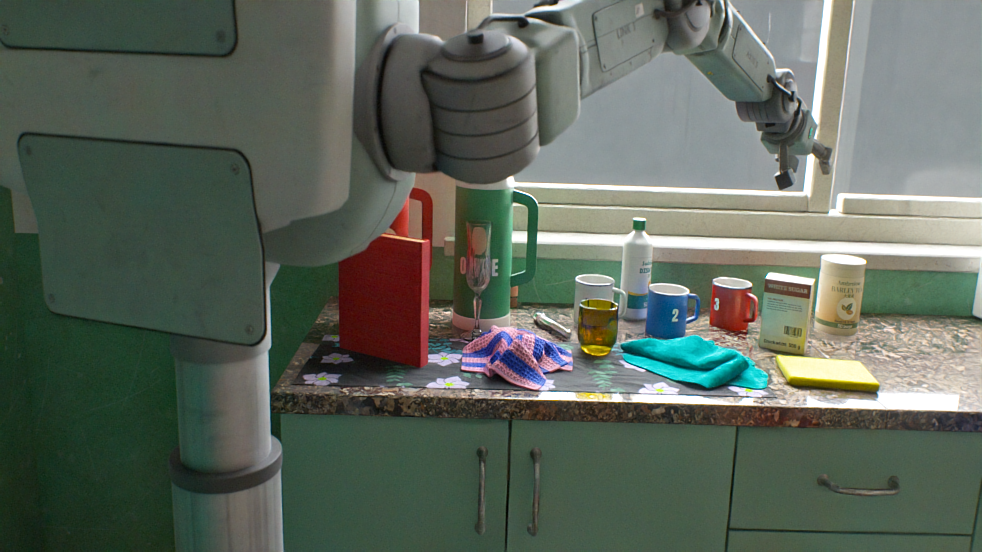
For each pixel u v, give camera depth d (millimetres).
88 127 735
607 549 1460
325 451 1411
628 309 1822
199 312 749
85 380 1973
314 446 1408
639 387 1442
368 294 1522
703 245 1926
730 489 1441
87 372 1969
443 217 1908
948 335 1807
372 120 731
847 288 1756
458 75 704
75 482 2029
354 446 1410
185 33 670
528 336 1483
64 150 749
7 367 1879
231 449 866
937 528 1464
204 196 715
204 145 700
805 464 1433
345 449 1411
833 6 1933
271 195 695
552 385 1436
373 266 1505
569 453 1420
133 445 2011
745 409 1388
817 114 1997
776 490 1442
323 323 1726
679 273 1945
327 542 1447
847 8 1934
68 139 744
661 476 1432
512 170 746
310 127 665
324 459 1414
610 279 1806
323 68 648
